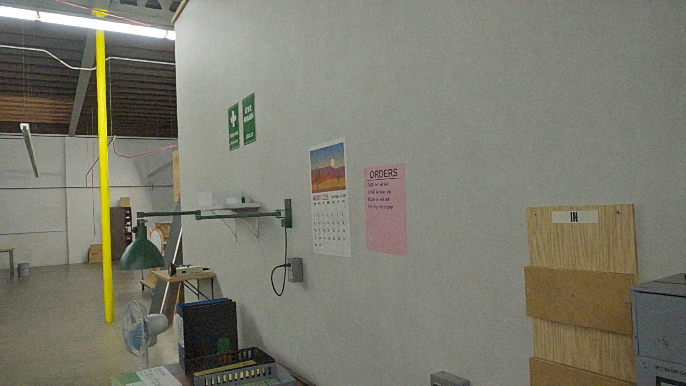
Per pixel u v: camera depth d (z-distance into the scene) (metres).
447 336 1.283
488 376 1.164
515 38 1.071
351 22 1.642
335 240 1.770
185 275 3.020
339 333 1.766
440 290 1.302
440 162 1.289
